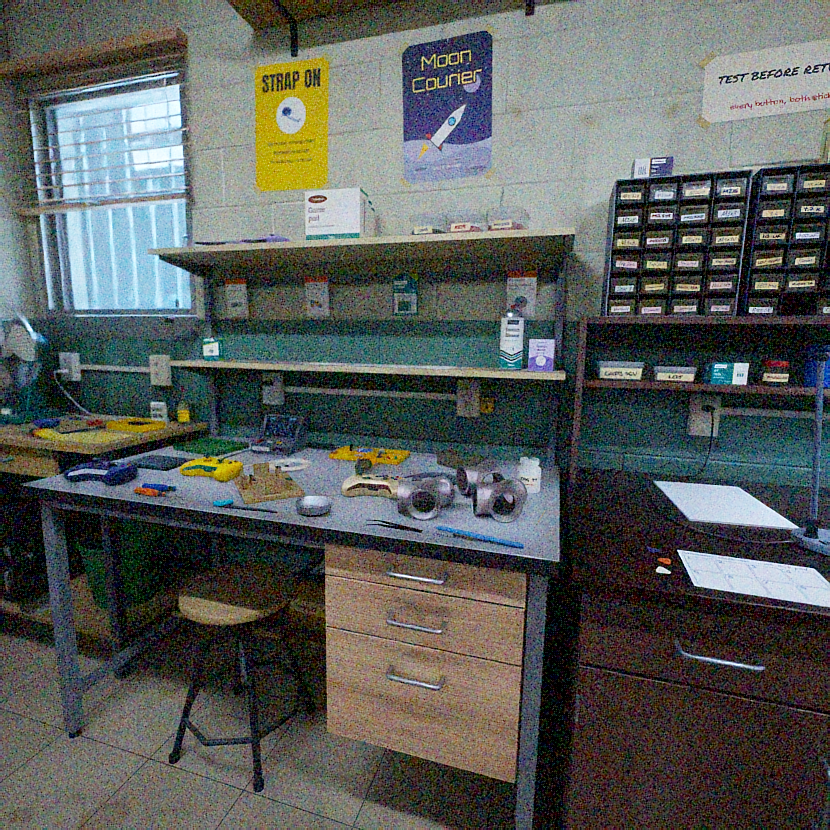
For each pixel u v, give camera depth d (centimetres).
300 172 160.5
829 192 107.8
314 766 125.6
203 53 164.7
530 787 93.5
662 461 140.5
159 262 194.5
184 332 181.9
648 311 121.4
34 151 193.3
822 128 118.7
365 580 98.0
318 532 95.5
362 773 123.8
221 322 178.2
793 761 73.4
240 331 176.3
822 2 115.3
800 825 74.5
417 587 94.0
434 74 143.4
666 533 95.3
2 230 190.9
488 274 144.7
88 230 202.2
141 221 193.4
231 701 147.7
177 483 122.9
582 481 131.0
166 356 184.6
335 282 159.6
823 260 109.1
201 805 114.6
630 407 140.9
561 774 108.8
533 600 87.8
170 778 121.5
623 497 117.7
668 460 140.0
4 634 179.1
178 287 182.7
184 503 108.0
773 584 75.0
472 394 150.0
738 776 76.2
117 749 129.8
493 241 124.0
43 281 201.5
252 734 119.6
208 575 133.8
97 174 186.2
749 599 70.7
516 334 134.3
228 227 171.5
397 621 96.5
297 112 157.6
